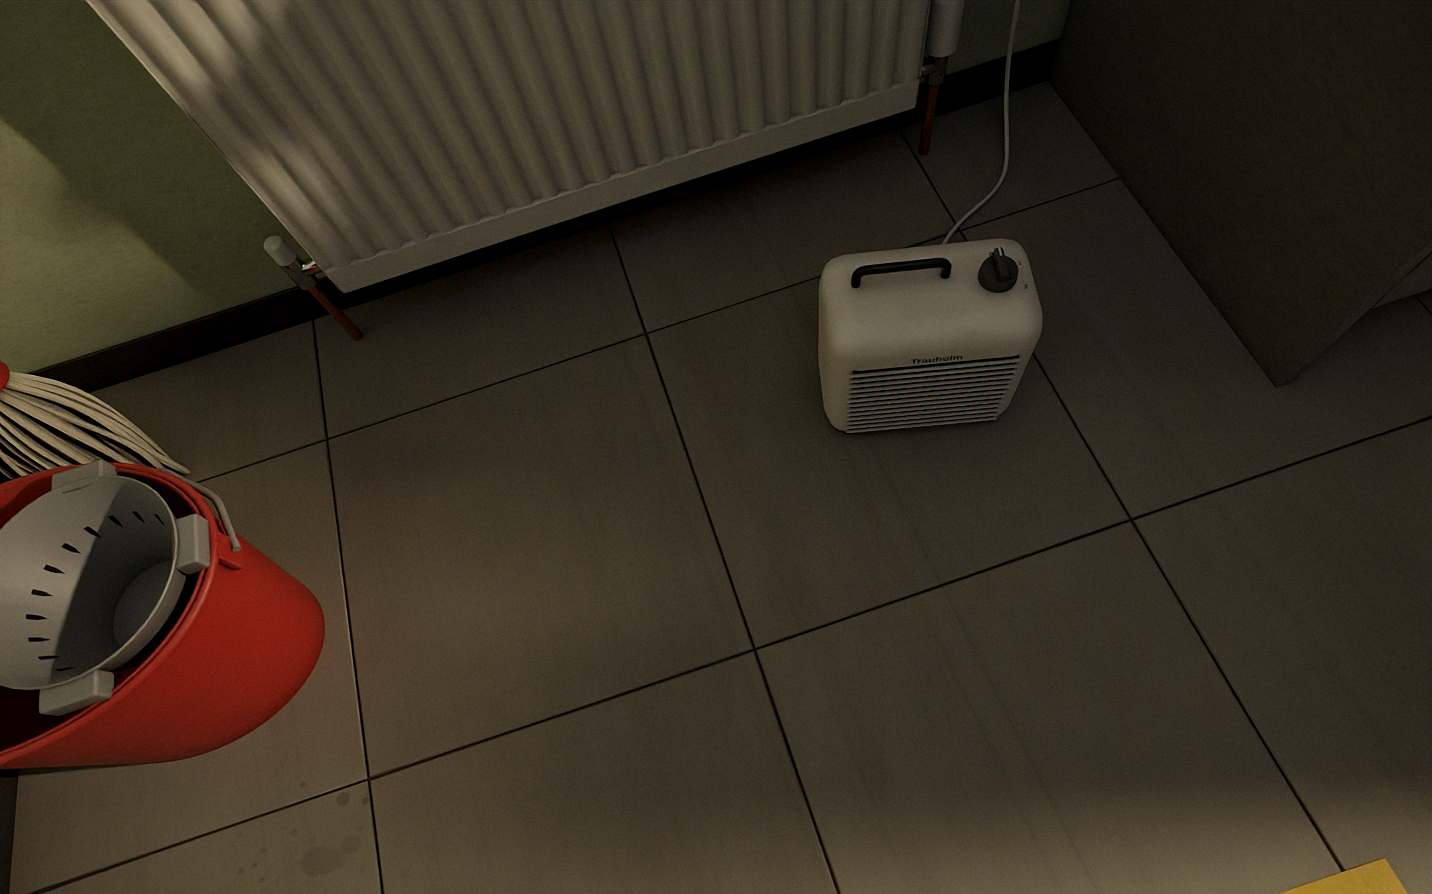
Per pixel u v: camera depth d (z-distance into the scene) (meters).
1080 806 0.818
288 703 0.960
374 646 0.978
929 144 1.180
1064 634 0.889
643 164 1.013
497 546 1.013
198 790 0.930
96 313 1.077
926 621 0.913
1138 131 1.065
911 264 0.817
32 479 0.814
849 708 0.884
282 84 0.785
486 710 0.930
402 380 1.136
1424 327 0.989
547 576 0.989
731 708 0.899
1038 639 0.890
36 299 1.031
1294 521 0.910
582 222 1.193
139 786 0.940
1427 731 0.810
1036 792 0.828
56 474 0.792
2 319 1.042
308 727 0.945
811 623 0.927
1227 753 0.822
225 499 1.089
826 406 0.976
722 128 0.998
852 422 0.960
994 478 0.974
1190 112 0.965
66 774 0.956
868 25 0.928
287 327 1.196
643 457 1.041
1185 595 0.891
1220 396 0.983
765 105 0.990
